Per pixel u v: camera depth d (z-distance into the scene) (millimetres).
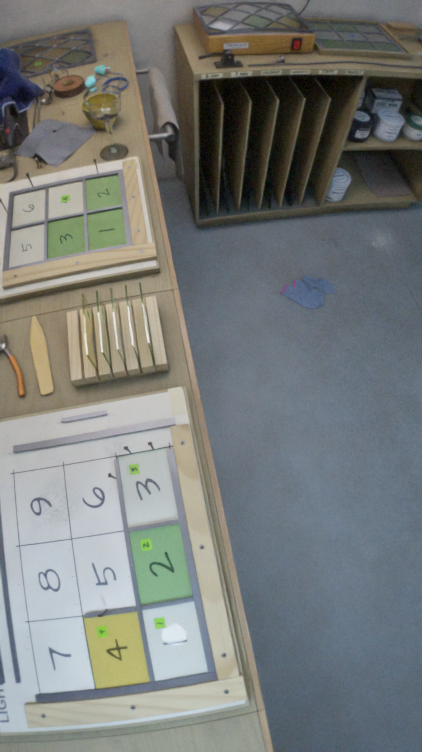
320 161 1755
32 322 725
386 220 2000
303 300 1795
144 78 1501
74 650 512
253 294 1806
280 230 1952
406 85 1669
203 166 1940
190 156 1592
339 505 1465
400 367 1679
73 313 698
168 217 1979
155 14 1246
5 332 723
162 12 1243
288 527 1437
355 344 1718
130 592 546
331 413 1601
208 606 530
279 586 1357
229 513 1456
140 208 797
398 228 1981
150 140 962
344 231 1960
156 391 662
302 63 1170
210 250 1899
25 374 691
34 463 615
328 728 1159
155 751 472
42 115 983
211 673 499
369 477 1504
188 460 609
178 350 709
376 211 2023
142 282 763
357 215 2006
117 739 478
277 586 1358
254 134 1663
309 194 1919
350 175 1990
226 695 482
